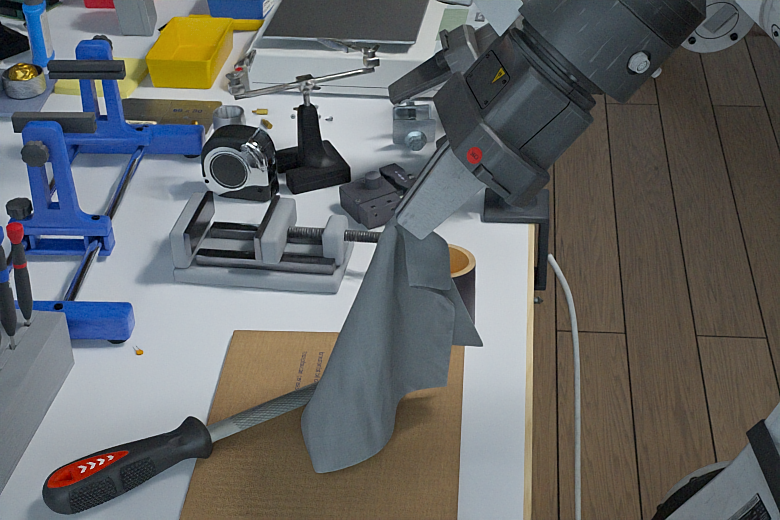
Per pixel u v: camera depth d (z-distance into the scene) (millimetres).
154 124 1196
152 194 1142
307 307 993
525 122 730
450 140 745
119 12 1411
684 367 2126
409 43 1257
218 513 806
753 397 2058
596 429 2005
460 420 873
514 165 722
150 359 945
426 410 882
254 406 891
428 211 786
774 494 932
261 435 866
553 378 2111
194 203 1040
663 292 2303
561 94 727
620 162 2694
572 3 713
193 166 1181
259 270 1015
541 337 2203
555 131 734
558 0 718
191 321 982
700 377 2103
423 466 836
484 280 1017
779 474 936
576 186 2618
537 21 722
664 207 2541
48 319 912
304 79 1110
